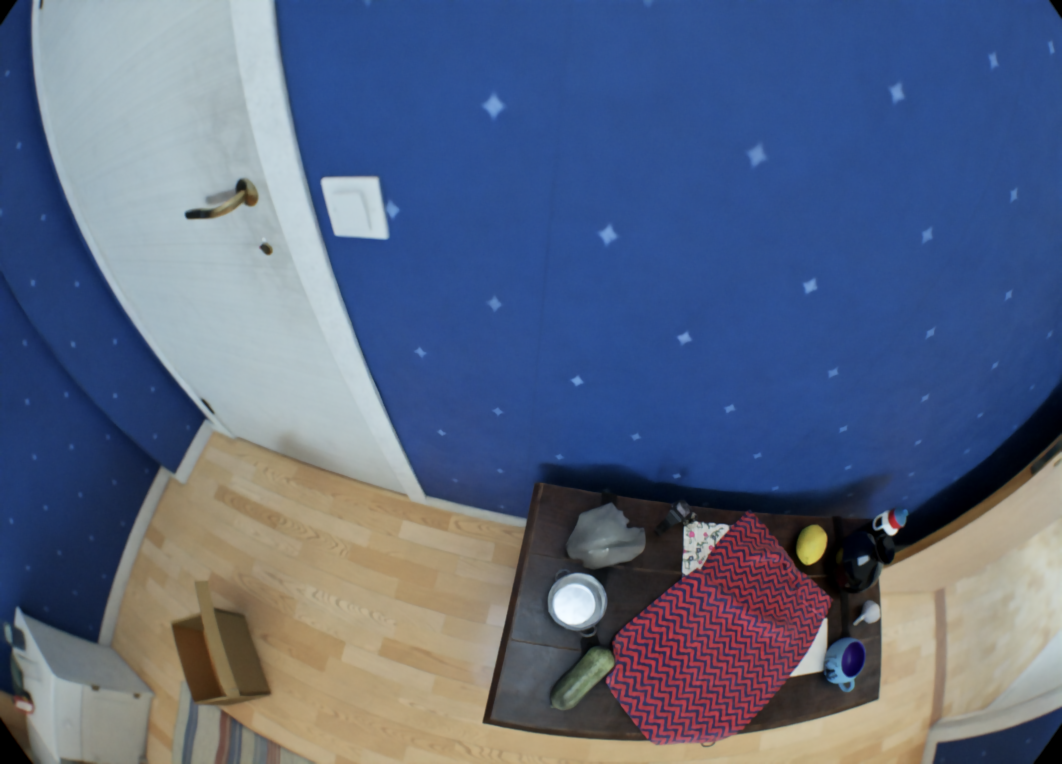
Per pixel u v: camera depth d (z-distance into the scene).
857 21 0.161
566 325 0.538
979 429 0.479
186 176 0.416
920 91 0.177
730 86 0.264
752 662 0.558
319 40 0.273
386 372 0.713
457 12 0.254
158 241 0.537
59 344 0.543
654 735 0.481
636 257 0.434
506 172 0.383
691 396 0.600
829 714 0.449
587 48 0.269
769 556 0.686
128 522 0.908
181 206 0.464
